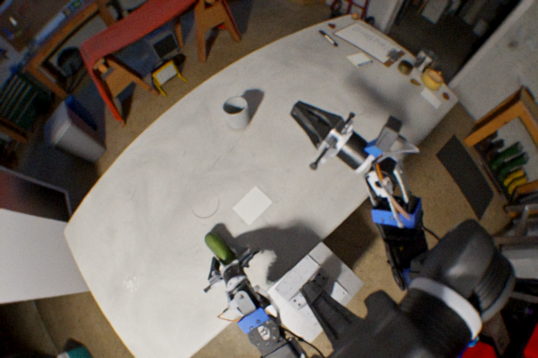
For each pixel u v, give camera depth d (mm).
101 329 1315
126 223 637
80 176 1420
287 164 652
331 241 1375
